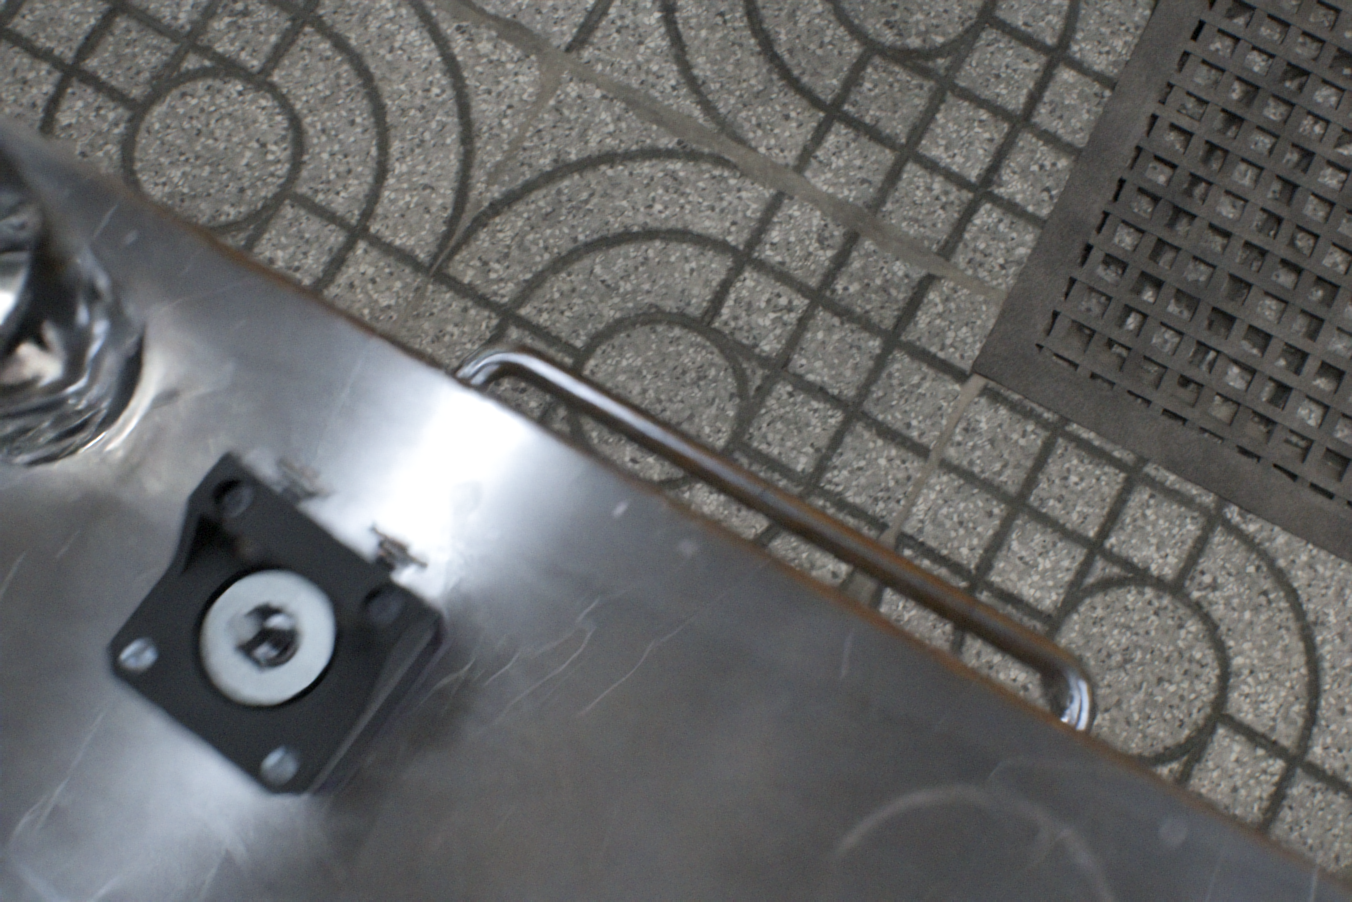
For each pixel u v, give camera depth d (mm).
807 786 324
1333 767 1234
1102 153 1323
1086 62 1344
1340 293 1301
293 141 1322
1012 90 1339
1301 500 1267
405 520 334
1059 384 1283
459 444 337
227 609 294
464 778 324
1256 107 1331
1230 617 1255
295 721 289
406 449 337
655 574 332
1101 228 1316
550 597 331
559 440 338
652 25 1346
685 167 1322
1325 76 1337
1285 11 1348
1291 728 1239
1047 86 1340
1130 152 1321
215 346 341
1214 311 1304
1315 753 1236
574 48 1341
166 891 319
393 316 1294
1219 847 323
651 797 324
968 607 437
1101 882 321
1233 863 322
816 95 1336
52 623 329
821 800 324
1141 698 1242
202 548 295
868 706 328
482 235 1308
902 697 328
